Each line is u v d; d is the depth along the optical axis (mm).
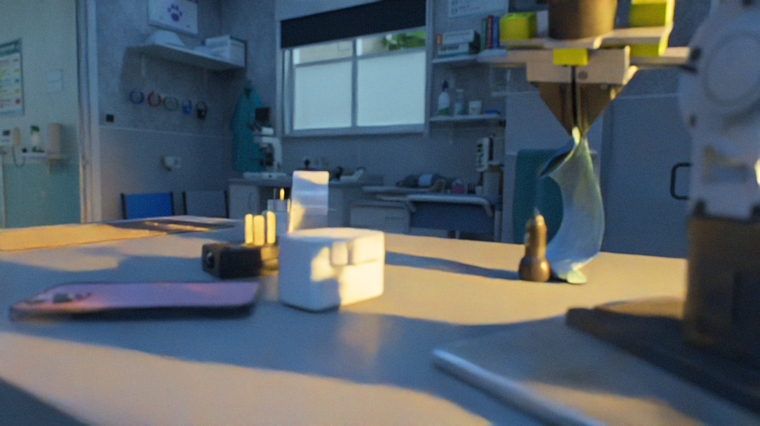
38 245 656
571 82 464
